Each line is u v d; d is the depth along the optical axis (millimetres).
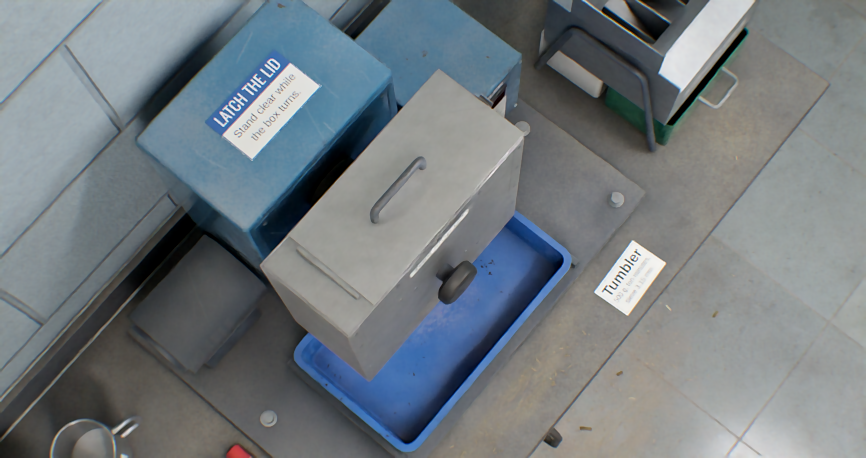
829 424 2385
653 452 2379
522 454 1773
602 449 2383
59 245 1587
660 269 1844
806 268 2473
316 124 1431
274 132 1429
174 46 1488
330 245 1354
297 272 1351
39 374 1760
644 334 2444
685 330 2444
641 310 1828
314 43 1460
